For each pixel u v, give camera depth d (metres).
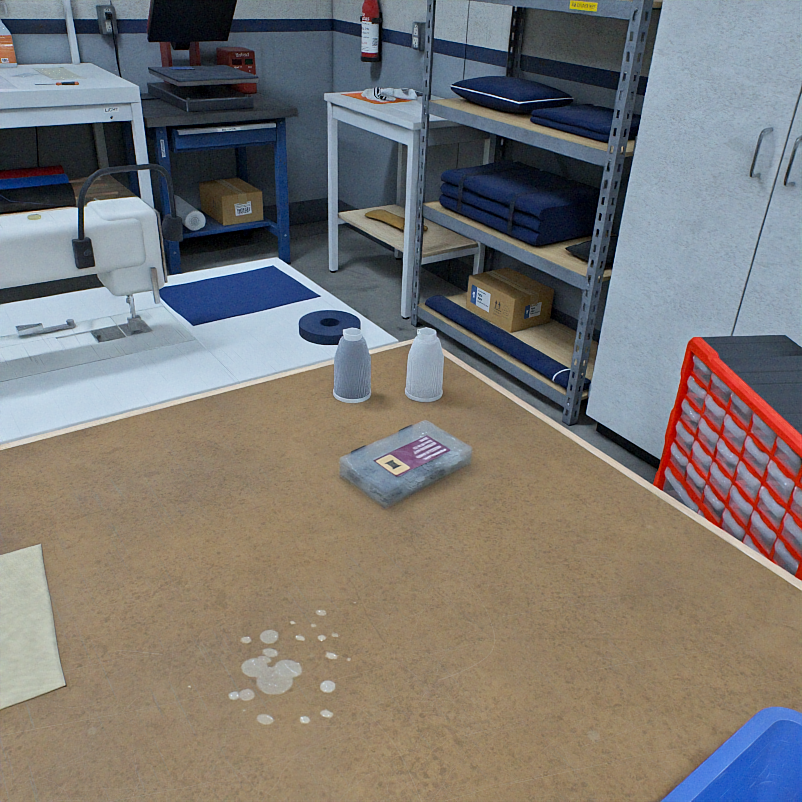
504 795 0.730
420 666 0.854
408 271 3.454
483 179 3.005
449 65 3.578
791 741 0.688
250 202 4.022
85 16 3.627
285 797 0.720
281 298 1.715
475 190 2.999
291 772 0.741
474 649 0.878
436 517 1.078
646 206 2.306
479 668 0.855
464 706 0.812
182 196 4.233
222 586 0.948
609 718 0.807
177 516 1.058
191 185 4.235
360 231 4.596
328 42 4.322
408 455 1.145
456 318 3.294
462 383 1.414
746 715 0.819
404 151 3.965
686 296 2.269
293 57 4.248
